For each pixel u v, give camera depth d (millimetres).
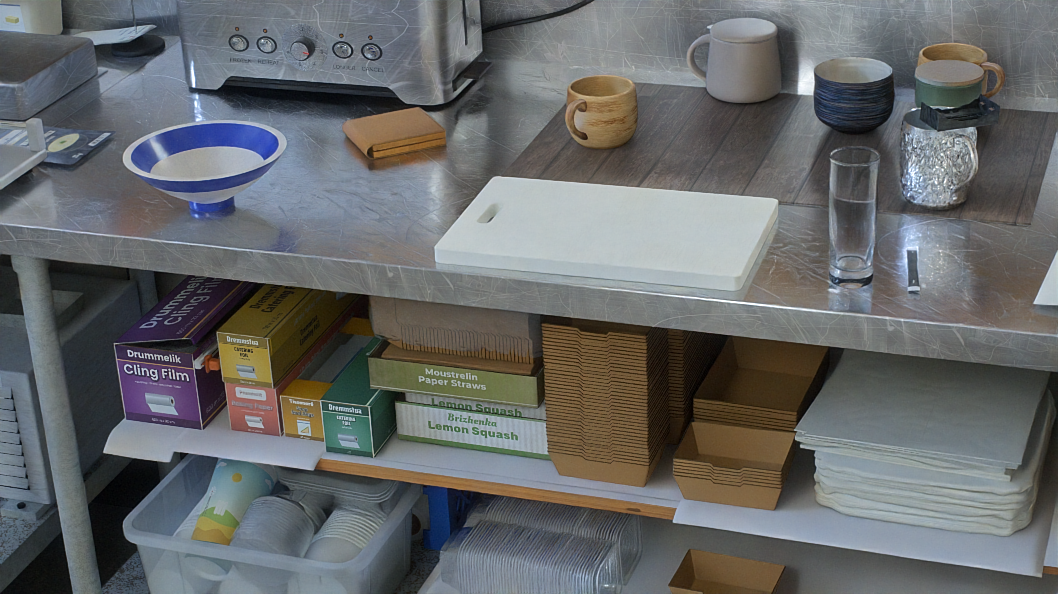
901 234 2244
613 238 2226
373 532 2676
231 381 2574
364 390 2535
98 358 3031
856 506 2348
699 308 2129
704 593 2612
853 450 2346
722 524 2366
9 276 3152
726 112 2606
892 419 2382
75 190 2471
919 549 2295
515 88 2731
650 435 2401
